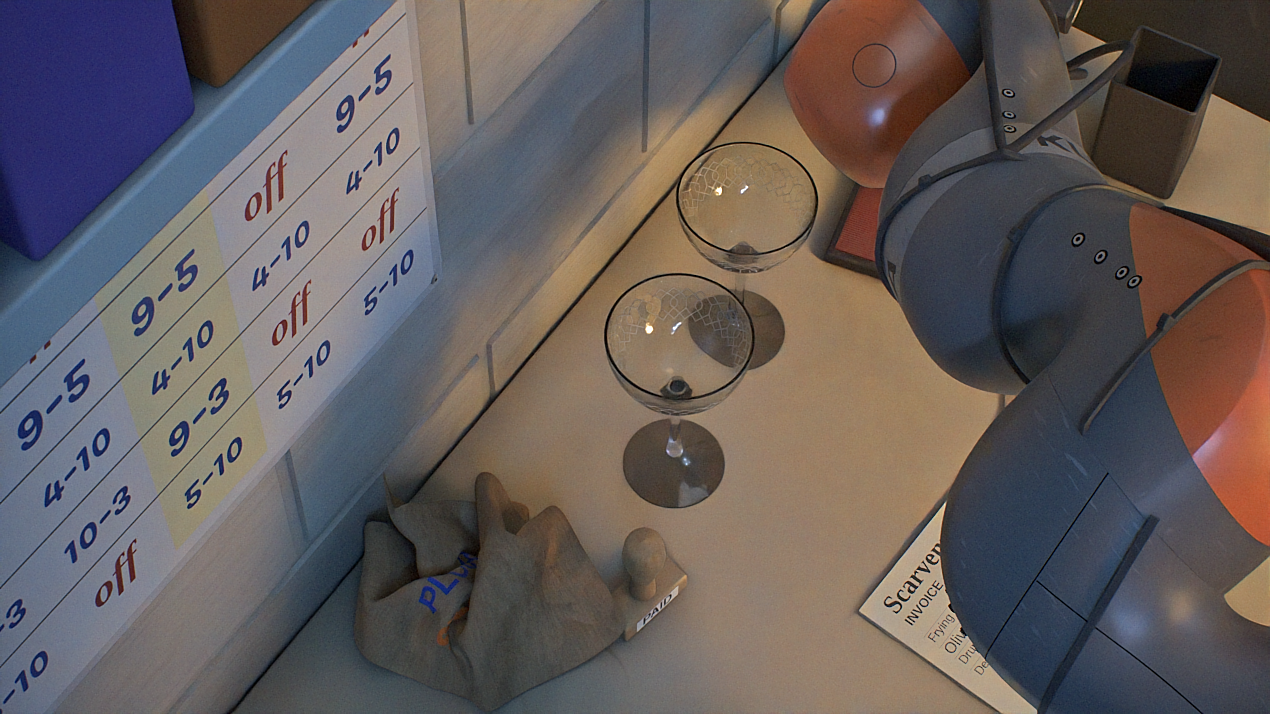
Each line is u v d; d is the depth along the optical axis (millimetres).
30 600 968
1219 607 898
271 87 504
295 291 1064
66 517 964
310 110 995
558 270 1405
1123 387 875
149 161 477
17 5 410
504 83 1202
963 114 1078
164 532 1055
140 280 930
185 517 1068
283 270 1043
